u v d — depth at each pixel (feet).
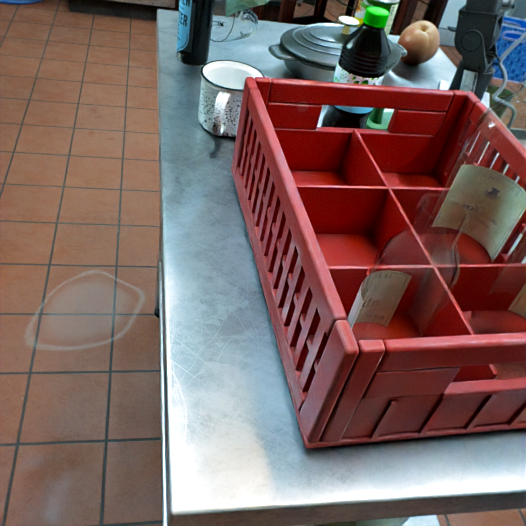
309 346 1.525
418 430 1.613
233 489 1.463
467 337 1.346
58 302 5.430
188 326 1.829
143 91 8.654
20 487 4.133
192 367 1.716
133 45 9.760
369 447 1.614
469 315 1.998
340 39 3.189
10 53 8.859
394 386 1.397
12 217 6.182
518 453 1.678
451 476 1.589
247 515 1.454
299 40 3.163
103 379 4.896
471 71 3.161
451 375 1.411
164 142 2.584
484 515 4.546
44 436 4.442
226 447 1.544
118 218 6.446
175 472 1.471
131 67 9.161
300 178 2.453
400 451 1.620
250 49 3.483
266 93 2.204
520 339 1.371
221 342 1.803
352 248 2.164
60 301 5.443
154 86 8.823
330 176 2.501
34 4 10.344
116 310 5.472
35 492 4.125
